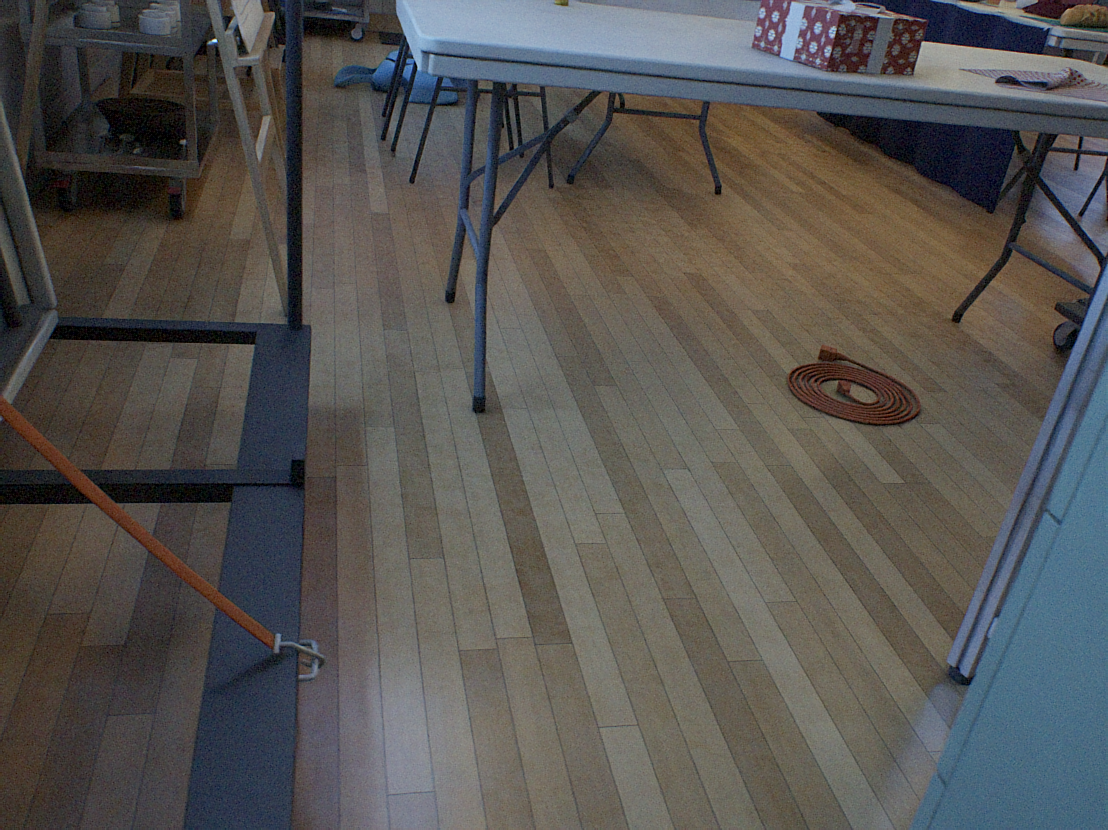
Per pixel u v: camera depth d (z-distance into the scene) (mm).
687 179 4009
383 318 2440
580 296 2735
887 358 2625
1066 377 1294
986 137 4026
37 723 1238
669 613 1583
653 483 1923
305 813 1173
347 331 2349
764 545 1785
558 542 1713
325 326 2358
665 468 1978
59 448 1772
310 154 3635
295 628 1192
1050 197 2394
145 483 1405
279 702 1087
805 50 1888
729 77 1761
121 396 1956
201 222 2870
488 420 2058
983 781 714
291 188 1779
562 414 2122
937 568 1791
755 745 1358
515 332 2467
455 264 2470
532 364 2319
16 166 1642
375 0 6204
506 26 1842
